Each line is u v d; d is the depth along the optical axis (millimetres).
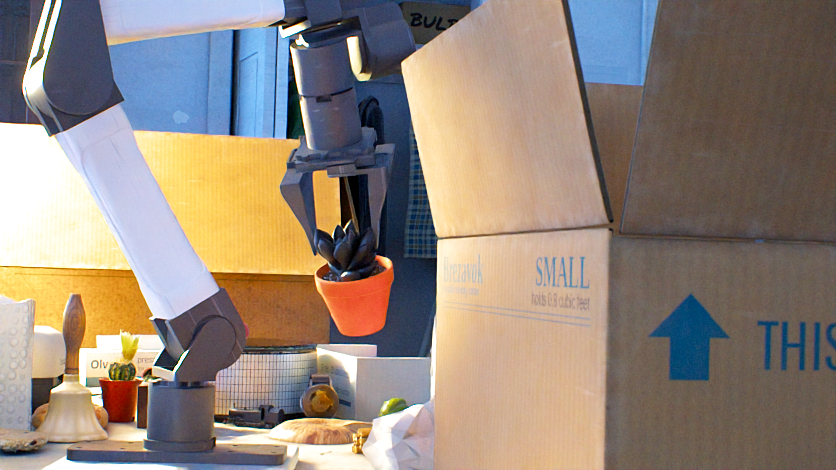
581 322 682
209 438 1235
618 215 1032
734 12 619
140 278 1224
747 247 664
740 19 621
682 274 656
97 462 1200
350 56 1335
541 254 748
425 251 4928
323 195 2418
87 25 1164
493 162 814
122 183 1199
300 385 1704
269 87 4031
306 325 2451
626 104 1052
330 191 2425
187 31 1242
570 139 672
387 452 1164
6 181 2273
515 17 716
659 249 654
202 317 1222
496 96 779
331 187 2428
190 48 4309
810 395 670
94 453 1207
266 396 1669
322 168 1309
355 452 1409
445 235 970
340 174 1302
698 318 658
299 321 2447
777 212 662
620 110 1050
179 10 1225
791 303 669
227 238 2340
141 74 4266
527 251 774
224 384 1659
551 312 728
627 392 649
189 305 1217
